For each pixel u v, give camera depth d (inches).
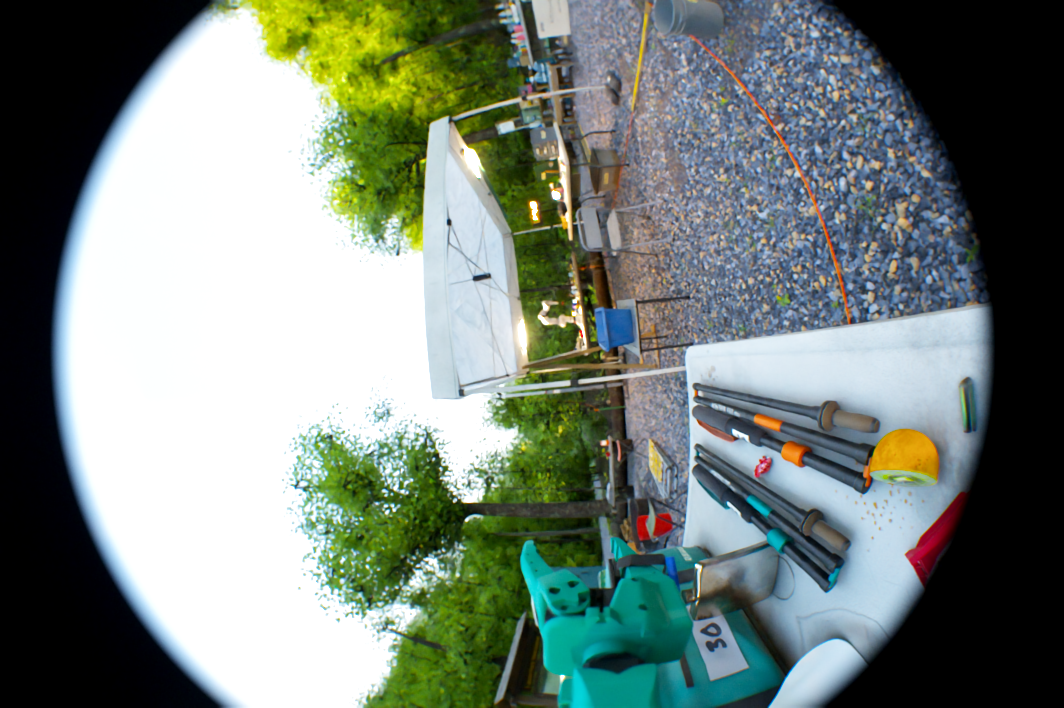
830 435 4.75
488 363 141.32
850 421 3.82
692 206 51.46
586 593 3.17
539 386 67.29
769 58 10.55
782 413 8.01
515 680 82.86
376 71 209.39
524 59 99.11
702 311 58.92
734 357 12.09
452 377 71.78
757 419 9.12
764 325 34.89
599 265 196.32
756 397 9.37
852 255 13.84
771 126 18.25
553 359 109.13
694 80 28.05
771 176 23.34
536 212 187.84
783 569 5.54
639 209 90.12
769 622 4.63
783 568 5.57
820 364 5.75
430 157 78.00
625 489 165.31
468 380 104.68
